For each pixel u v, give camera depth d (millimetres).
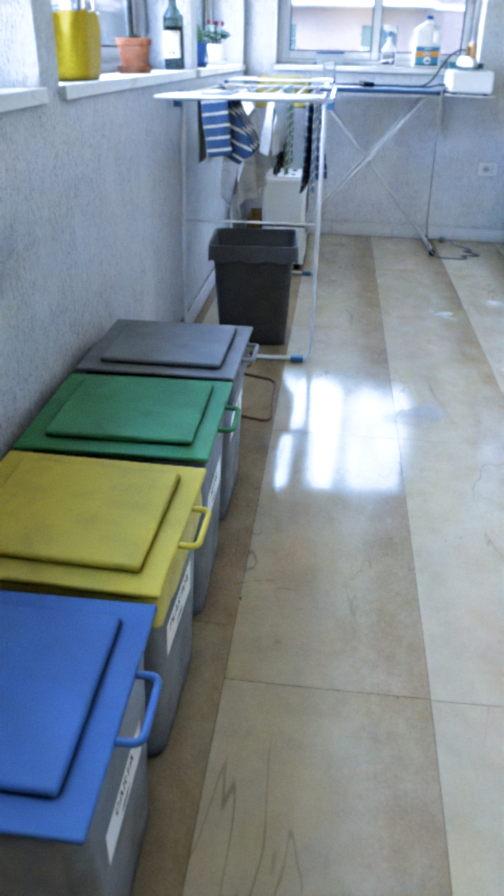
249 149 1964
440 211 4172
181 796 1073
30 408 1352
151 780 1096
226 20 3718
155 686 747
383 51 3790
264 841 1010
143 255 2088
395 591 1492
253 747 1153
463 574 1541
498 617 1424
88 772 654
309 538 1652
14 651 770
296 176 3376
